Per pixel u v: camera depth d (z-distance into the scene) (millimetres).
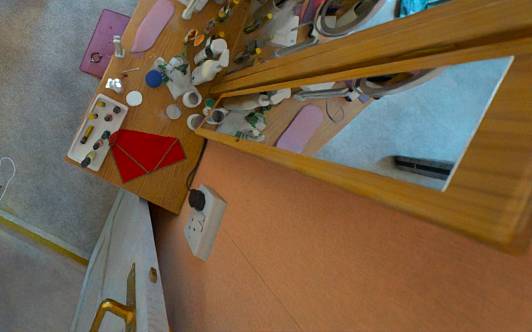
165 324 274
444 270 148
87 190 1304
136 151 622
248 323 270
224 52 463
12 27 1467
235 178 426
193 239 427
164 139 622
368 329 170
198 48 675
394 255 174
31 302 1212
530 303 117
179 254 512
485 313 128
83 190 1304
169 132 635
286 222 279
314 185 264
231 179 438
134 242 477
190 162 622
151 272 344
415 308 153
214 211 413
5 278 1230
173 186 611
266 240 296
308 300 218
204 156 614
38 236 1260
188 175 605
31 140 1350
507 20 134
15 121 1368
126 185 612
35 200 1295
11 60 1431
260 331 251
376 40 211
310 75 289
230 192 422
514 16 132
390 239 180
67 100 1389
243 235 341
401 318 157
